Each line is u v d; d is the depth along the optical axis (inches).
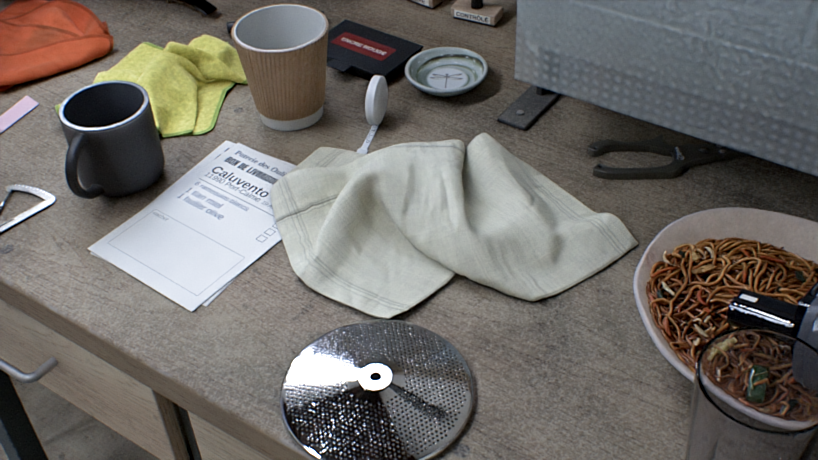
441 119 43.36
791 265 33.10
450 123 43.11
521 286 34.78
